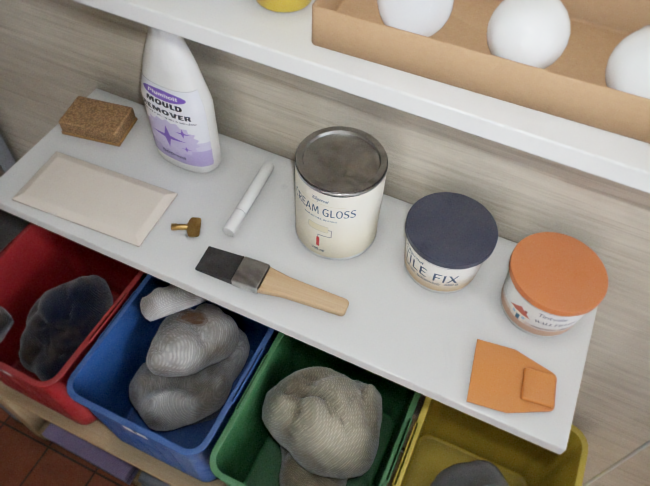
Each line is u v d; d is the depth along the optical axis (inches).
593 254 27.47
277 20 19.75
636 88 16.22
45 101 41.19
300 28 19.55
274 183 33.31
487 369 27.02
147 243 30.59
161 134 32.05
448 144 28.64
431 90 18.01
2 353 51.80
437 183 30.92
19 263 49.97
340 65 18.52
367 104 28.94
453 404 26.55
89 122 34.13
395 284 29.76
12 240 48.89
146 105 31.08
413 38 17.40
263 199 32.61
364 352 27.53
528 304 26.58
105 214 31.24
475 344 28.00
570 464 41.76
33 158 33.67
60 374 42.38
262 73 30.39
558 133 17.13
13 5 34.87
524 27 16.60
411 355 27.54
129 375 49.45
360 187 26.50
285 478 45.02
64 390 44.18
